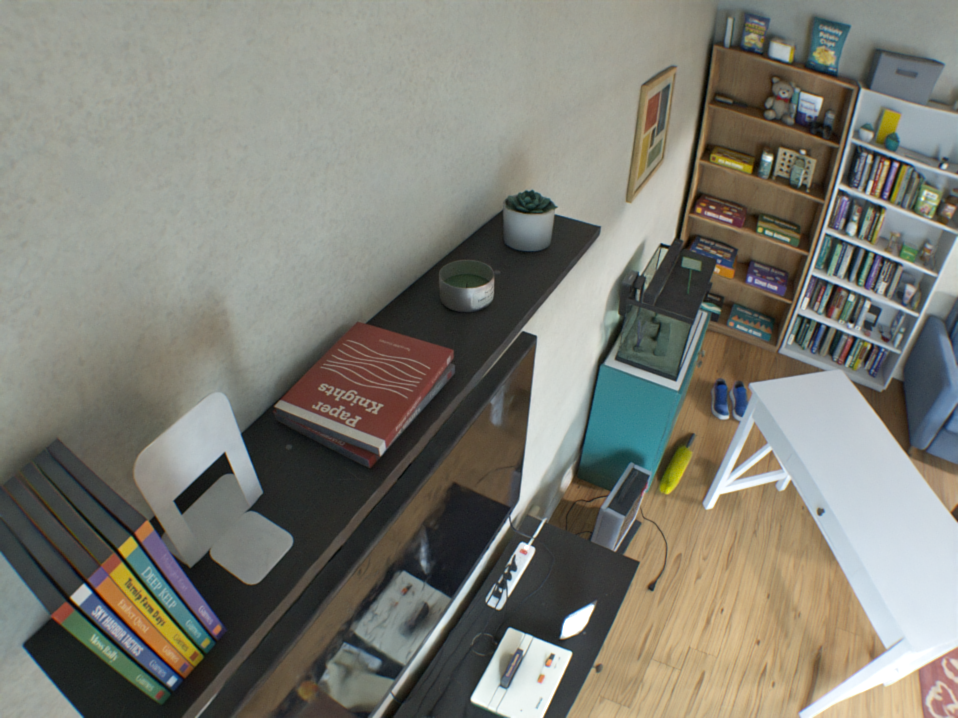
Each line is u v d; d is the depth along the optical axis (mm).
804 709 1796
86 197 364
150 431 501
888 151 2427
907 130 2480
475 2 727
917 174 2524
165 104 396
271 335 622
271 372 642
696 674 1970
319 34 513
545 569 1805
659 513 2583
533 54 943
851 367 3282
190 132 431
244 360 595
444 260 905
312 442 615
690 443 2877
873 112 2535
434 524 994
